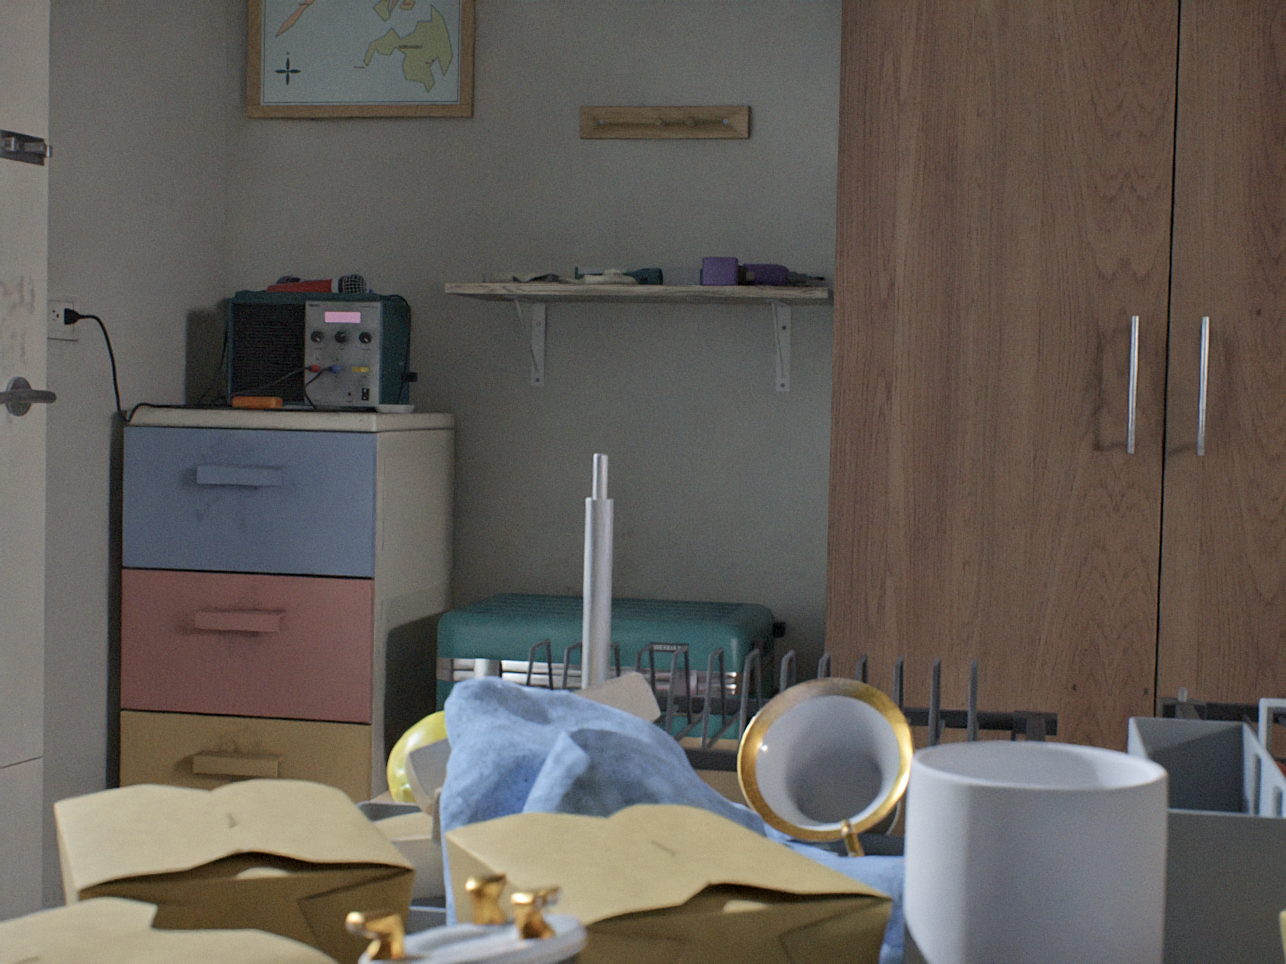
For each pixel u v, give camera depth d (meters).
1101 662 2.775
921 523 2.815
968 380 2.794
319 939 0.643
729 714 1.422
